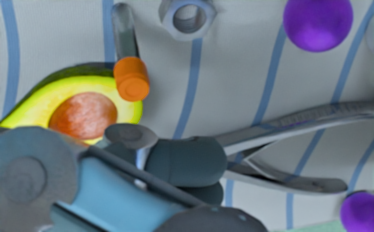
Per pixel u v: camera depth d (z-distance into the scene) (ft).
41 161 0.285
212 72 1.208
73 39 1.081
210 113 1.297
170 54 1.152
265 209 1.620
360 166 1.557
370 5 1.158
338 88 1.318
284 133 1.305
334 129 1.423
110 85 1.045
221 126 1.335
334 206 1.677
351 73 1.291
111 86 1.048
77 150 0.293
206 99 1.262
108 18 1.061
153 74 1.181
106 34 1.086
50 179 0.282
